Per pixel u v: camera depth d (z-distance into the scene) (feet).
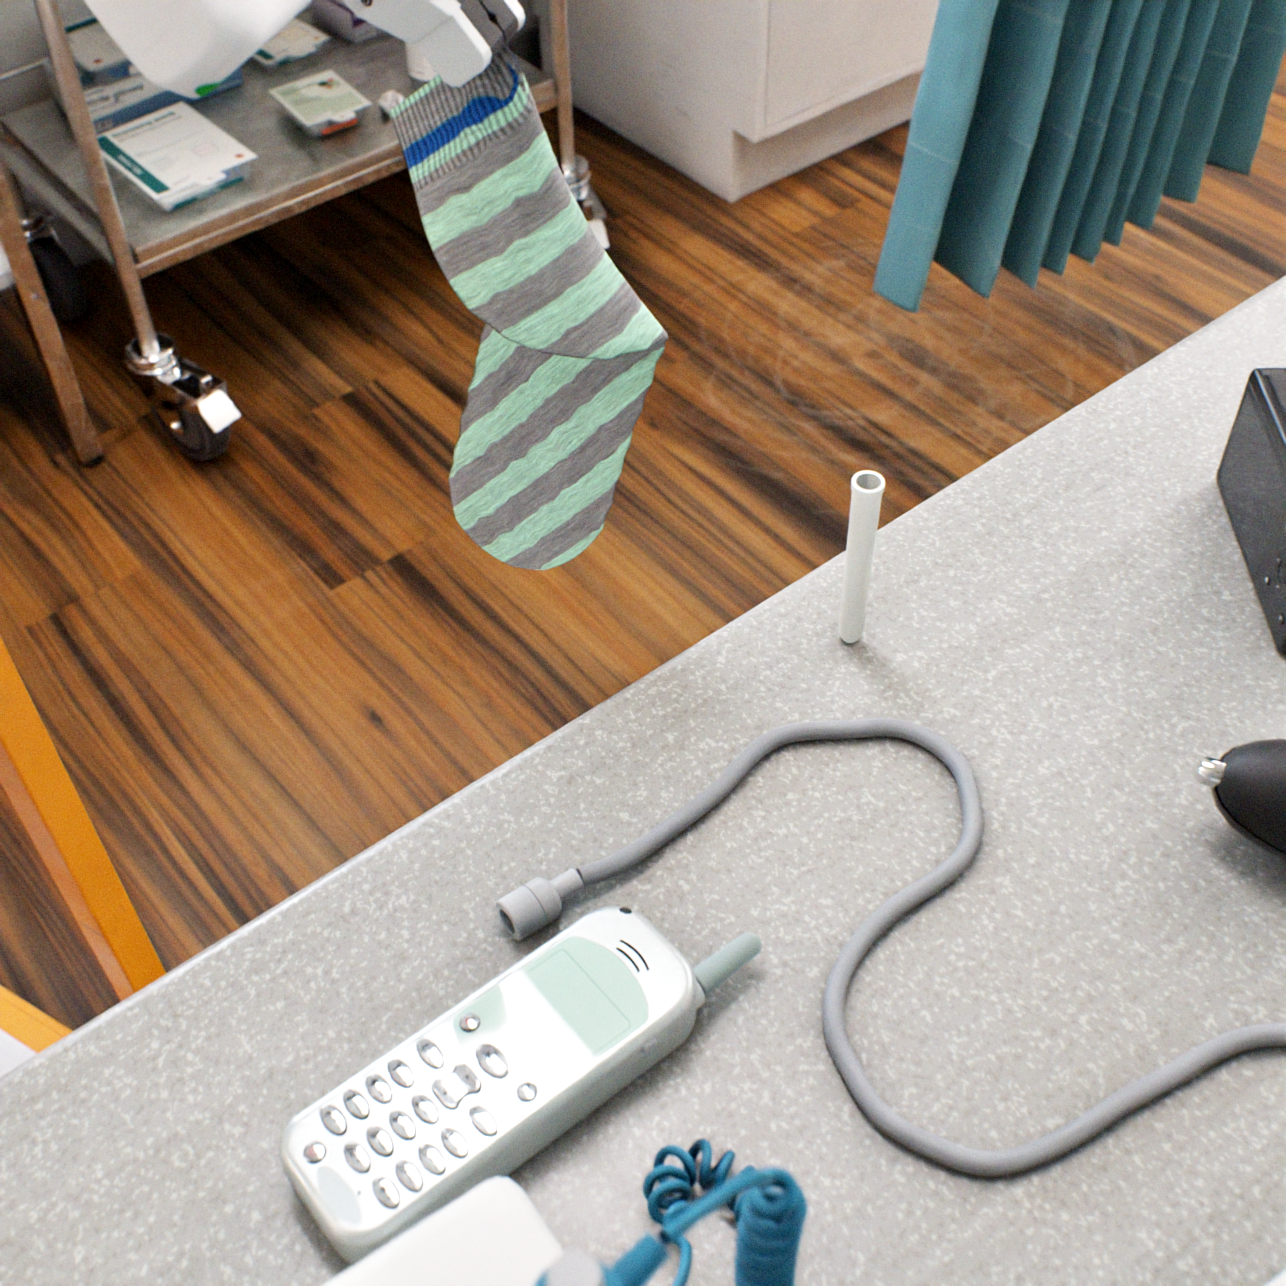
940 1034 1.574
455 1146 1.419
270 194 6.349
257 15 1.219
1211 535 2.064
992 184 5.949
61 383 6.337
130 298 6.195
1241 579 2.007
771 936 1.657
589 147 8.427
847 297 7.434
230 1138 1.510
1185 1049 1.556
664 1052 1.547
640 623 5.998
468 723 5.673
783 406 6.880
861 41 7.667
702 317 7.342
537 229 1.578
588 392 1.823
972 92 5.464
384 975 1.632
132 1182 1.480
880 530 2.087
